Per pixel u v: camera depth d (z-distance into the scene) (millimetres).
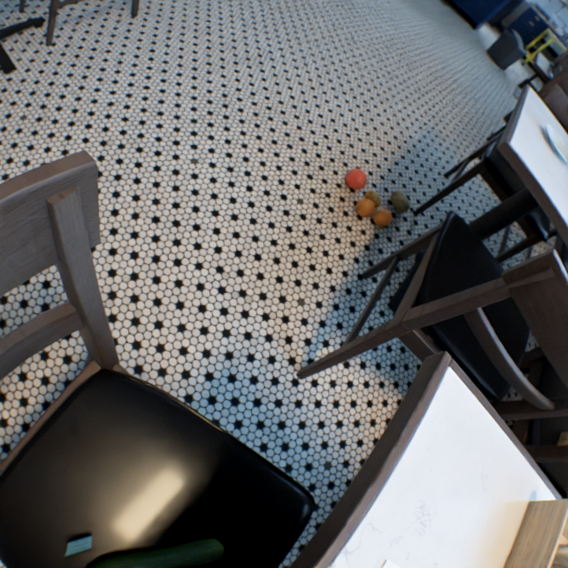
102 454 440
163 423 495
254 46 1598
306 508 540
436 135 2014
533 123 860
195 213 1151
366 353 1251
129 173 1094
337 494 1028
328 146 1534
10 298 813
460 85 2591
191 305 1047
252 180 1293
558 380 982
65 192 210
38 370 795
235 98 1406
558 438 900
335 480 1043
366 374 1222
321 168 1465
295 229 1299
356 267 1361
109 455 444
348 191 1485
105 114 1122
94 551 377
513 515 340
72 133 1044
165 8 1453
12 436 703
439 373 356
